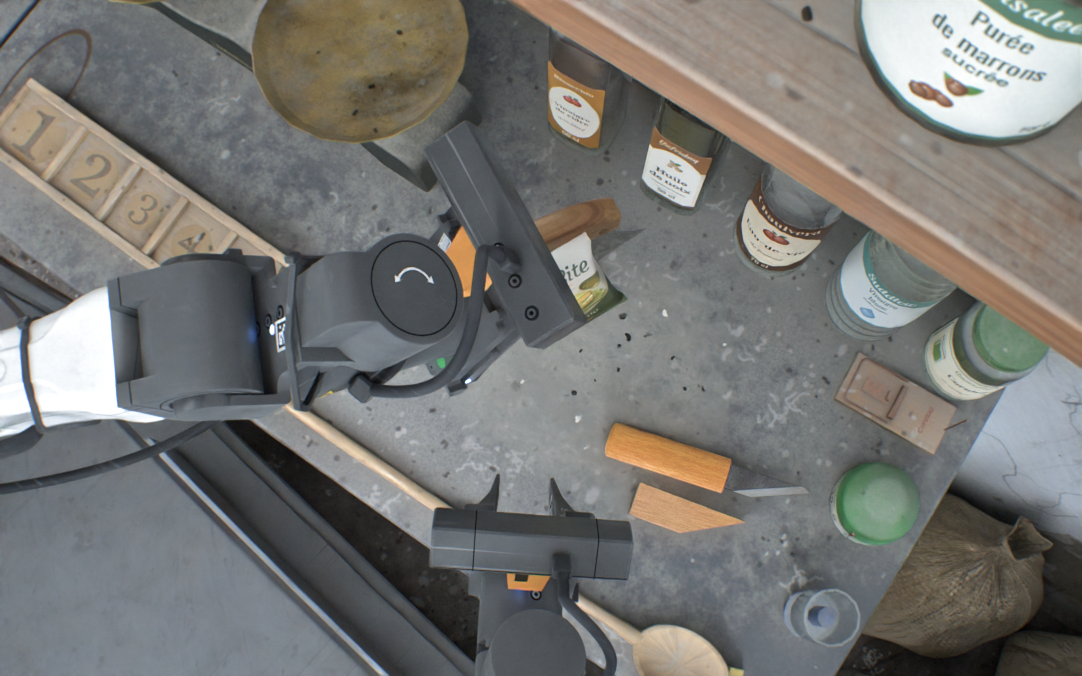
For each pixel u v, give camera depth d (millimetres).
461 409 954
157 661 910
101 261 980
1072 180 345
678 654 907
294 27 906
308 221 989
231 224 965
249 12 943
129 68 1021
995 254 339
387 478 931
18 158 986
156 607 920
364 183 997
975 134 340
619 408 954
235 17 946
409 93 895
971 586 1396
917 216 342
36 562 926
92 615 917
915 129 348
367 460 932
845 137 347
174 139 1005
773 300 976
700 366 963
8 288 1195
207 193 994
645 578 925
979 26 288
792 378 962
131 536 932
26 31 1029
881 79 347
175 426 1640
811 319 973
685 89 361
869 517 879
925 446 944
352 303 511
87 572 925
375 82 897
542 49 1026
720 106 357
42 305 1279
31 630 914
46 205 991
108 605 919
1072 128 348
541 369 962
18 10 1034
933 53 313
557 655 643
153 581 924
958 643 1547
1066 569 1531
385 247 529
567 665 641
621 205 994
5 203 991
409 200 994
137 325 563
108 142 982
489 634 719
